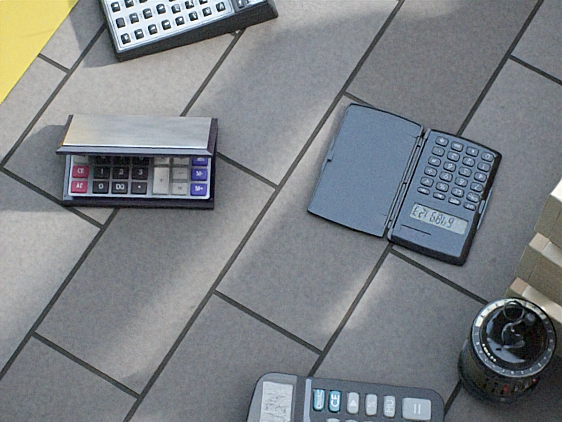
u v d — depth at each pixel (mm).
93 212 1212
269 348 1168
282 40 1274
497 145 1237
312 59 1267
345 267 1195
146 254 1198
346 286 1188
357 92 1255
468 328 1175
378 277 1191
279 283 1189
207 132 1200
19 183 1222
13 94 1253
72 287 1187
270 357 1165
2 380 1157
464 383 1150
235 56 1268
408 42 1274
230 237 1204
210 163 1222
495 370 1076
